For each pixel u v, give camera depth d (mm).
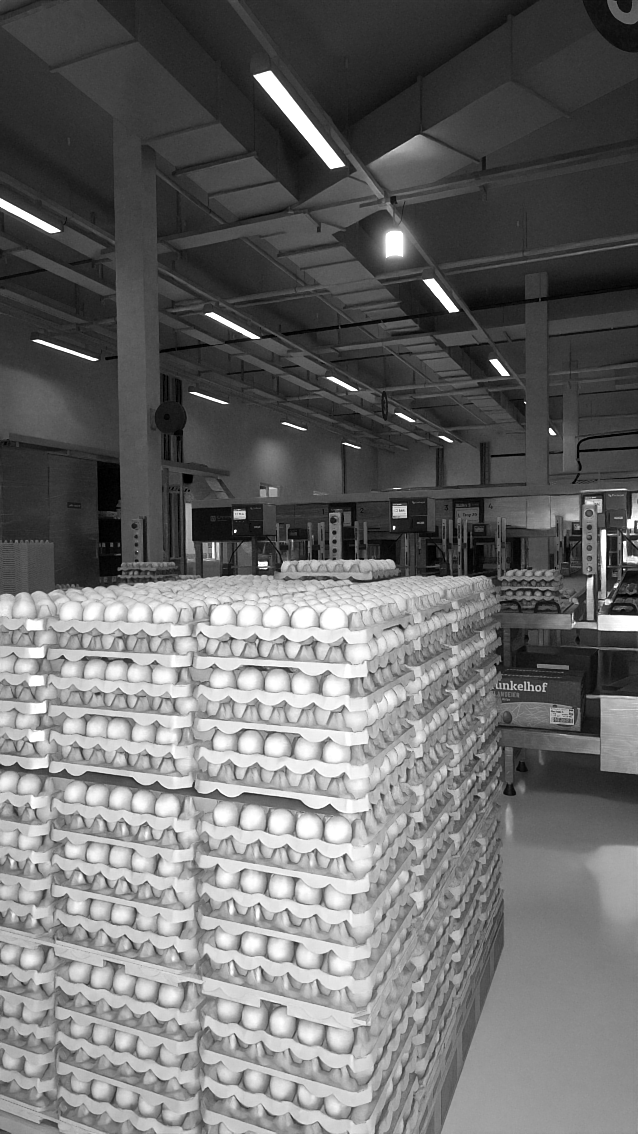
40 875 1364
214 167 7497
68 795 1309
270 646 1177
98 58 5877
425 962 1395
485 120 6738
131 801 1262
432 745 1441
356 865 1127
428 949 1421
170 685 1210
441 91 6725
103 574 8858
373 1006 1128
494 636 2123
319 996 1147
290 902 1138
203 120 6749
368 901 1138
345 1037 1132
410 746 1402
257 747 1168
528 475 12725
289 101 5762
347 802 1095
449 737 1684
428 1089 1420
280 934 1146
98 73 6063
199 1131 1243
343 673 1090
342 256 9965
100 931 1310
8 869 1383
